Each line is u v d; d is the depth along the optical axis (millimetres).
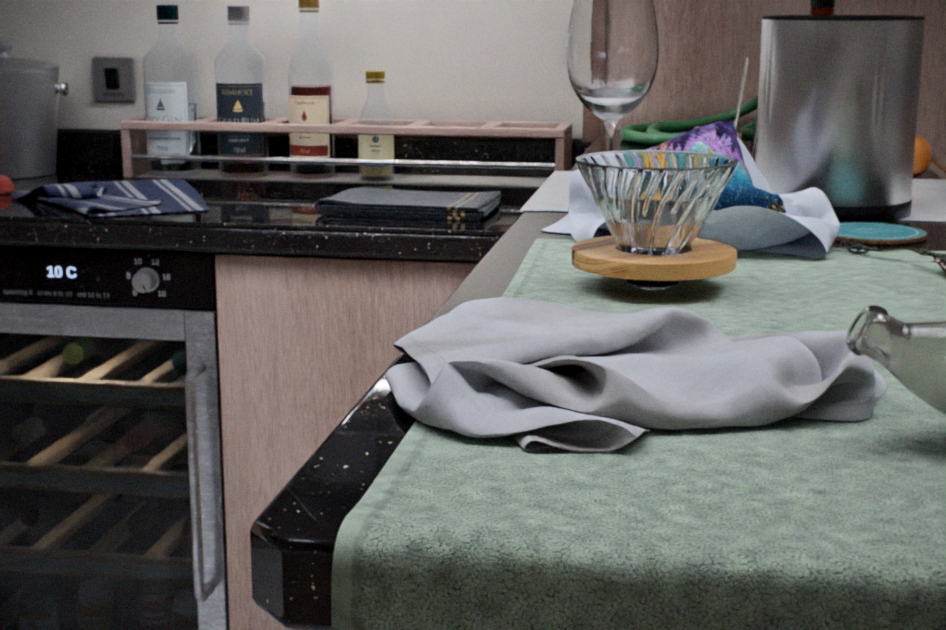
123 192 2070
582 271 1073
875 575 516
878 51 1282
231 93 2207
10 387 1961
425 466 629
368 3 2255
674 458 641
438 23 2243
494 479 613
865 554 528
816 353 754
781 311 938
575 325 818
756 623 520
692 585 523
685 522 562
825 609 515
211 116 2317
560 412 664
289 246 1789
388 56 2269
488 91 2254
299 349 1841
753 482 610
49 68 2226
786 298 977
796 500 588
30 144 2227
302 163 2198
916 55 1310
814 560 524
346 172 2312
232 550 1924
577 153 2240
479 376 703
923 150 1623
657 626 526
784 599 518
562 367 749
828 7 1839
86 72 2363
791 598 517
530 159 2255
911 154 1337
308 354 1841
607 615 529
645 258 967
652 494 595
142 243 1822
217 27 2307
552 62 2226
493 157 2264
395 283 1798
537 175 2259
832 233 1145
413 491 598
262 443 1880
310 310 1826
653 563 529
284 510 586
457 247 1751
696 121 2185
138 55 2340
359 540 548
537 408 678
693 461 637
